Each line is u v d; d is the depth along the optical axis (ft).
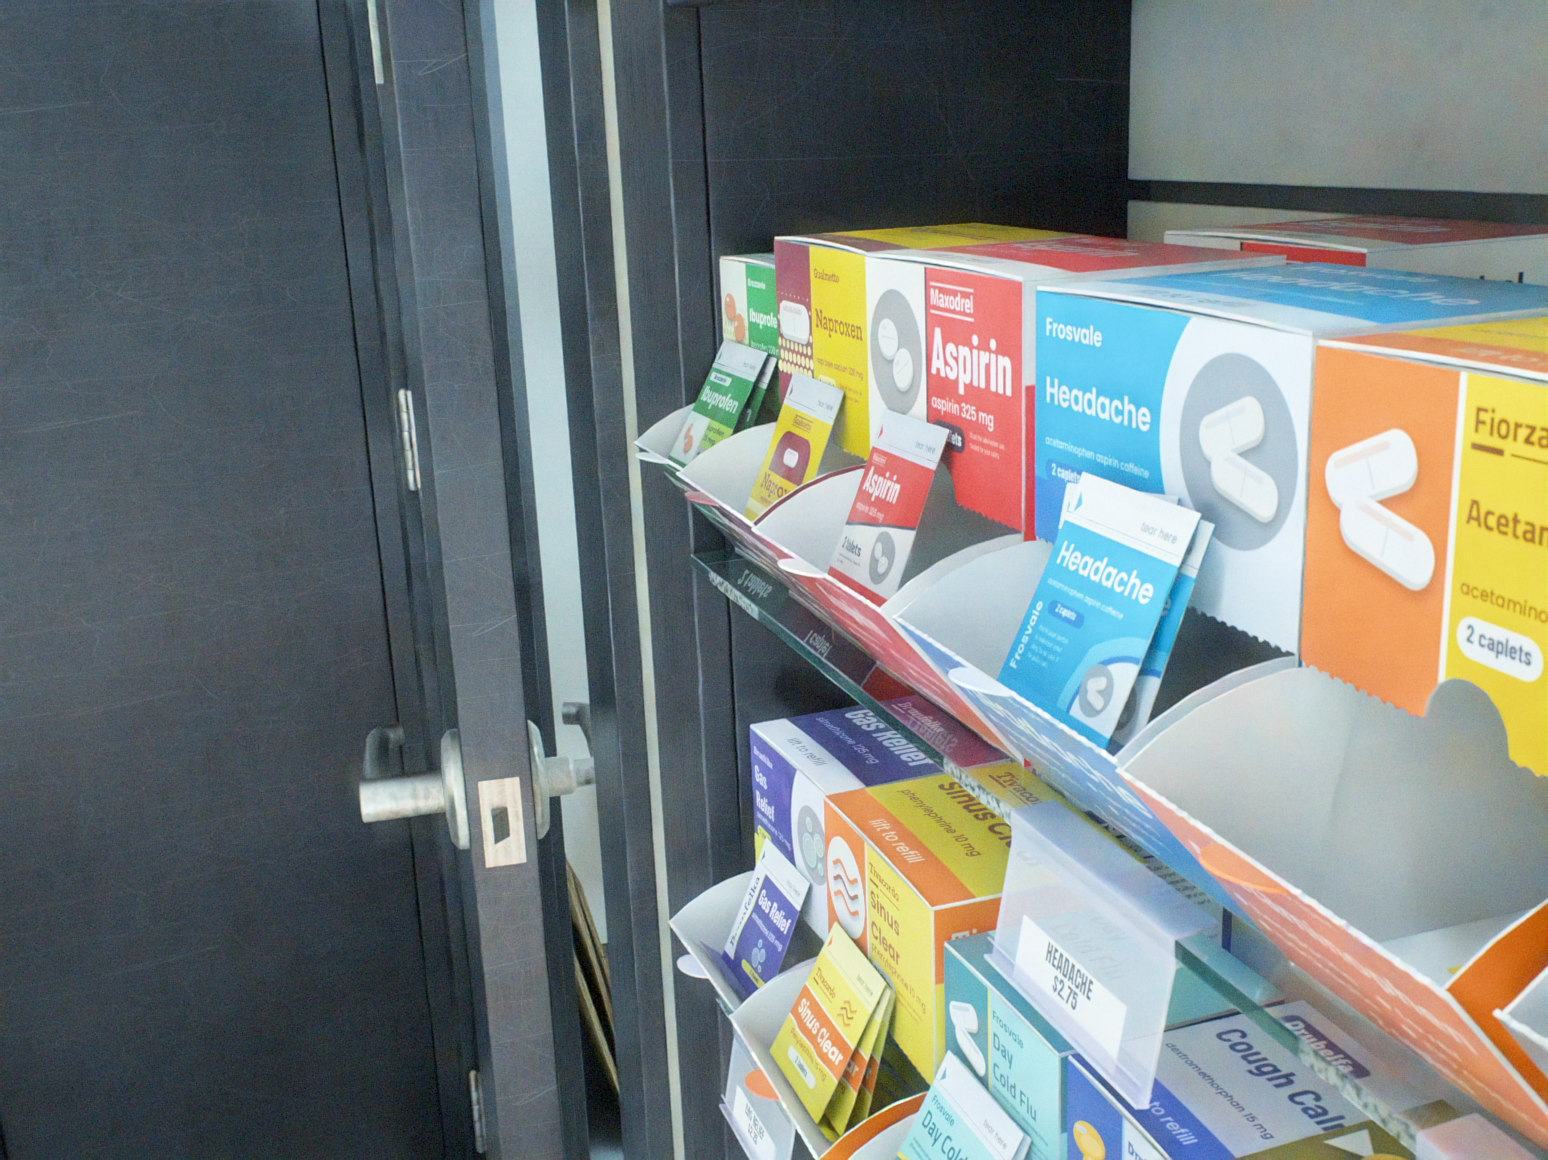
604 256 2.984
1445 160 1.980
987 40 2.506
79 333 5.999
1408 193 2.106
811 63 2.423
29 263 5.889
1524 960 0.882
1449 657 1.052
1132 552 1.332
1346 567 1.139
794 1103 2.136
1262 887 0.986
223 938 6.732
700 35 2.361
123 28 5.808
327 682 6.618
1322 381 1.138
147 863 6.552
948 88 2.504
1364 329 1.169
